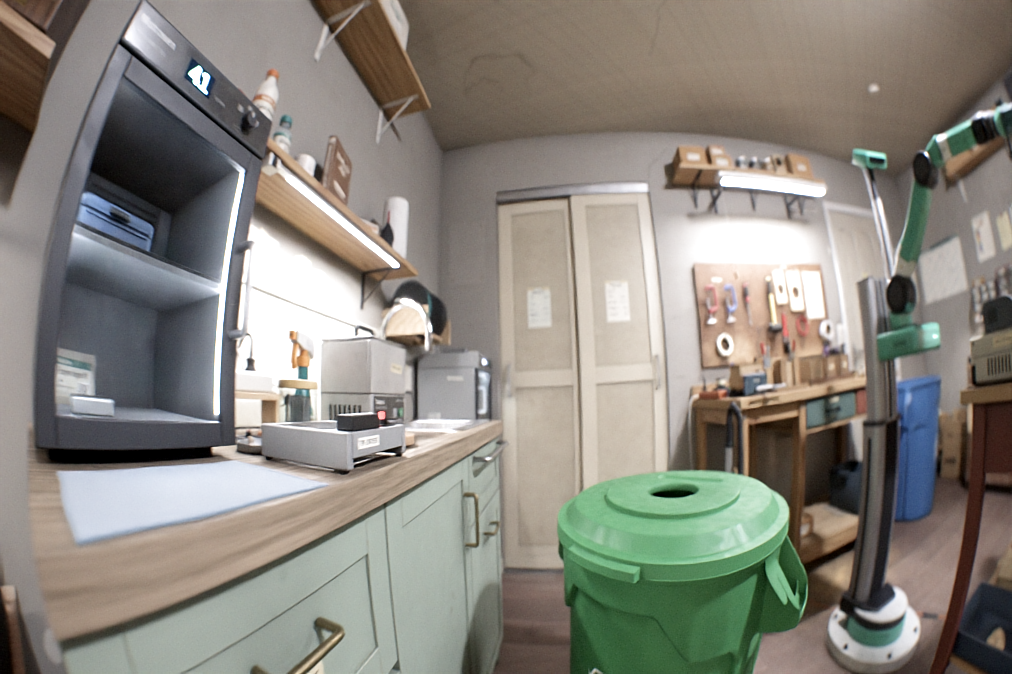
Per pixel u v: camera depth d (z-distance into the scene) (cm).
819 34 96.8
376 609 36.4
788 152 192.0
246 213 37.2
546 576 190.3
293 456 35.6
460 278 224.0
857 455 155.9
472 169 232.6
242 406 68.0
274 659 19.0
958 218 82.9
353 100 119.1
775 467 172.4
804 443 120.3
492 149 231.9
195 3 38.5
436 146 225.0
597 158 217.8
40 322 7.9
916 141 110.6
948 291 106.4
